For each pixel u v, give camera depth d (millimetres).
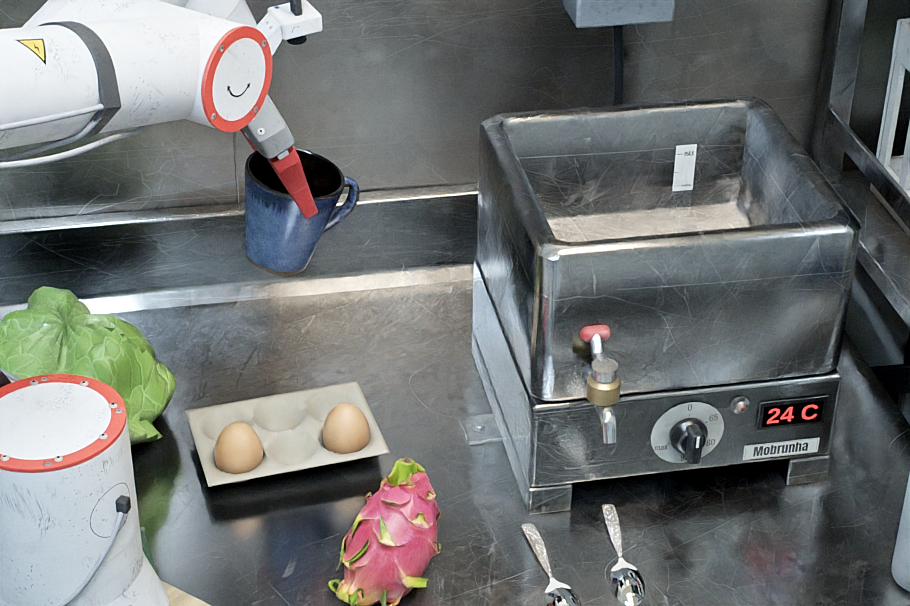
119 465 1229
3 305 1744
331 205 1509
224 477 1492
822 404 1478
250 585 1410
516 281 1443
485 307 1599
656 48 1751
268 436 1543
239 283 1783
